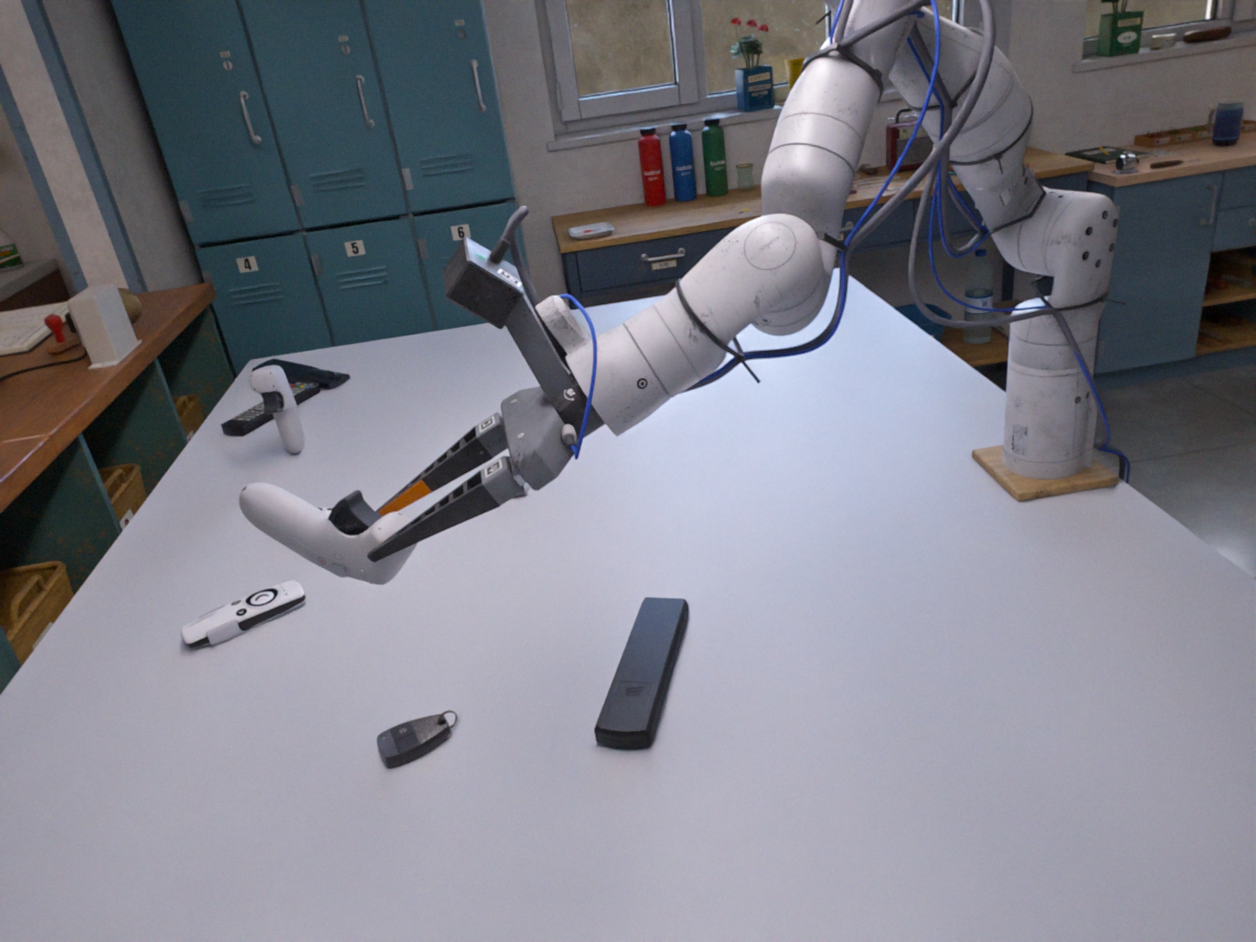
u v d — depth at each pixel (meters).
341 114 2.474
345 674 0.967
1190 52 3.090
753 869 0.694
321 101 2.455
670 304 0.695
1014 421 1.116
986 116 0.869
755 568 1.048
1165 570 0.954
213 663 1.014
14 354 1.933
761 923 0.654
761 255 0.665
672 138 2.920
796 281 0.664
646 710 0.830
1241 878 0.641
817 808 0.737
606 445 1.387
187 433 2.279
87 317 1.752
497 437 0.760
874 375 1.499
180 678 0.997
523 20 2.805
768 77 2.973
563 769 0.808
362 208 2.582
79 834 0.812
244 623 1.056
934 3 0.657
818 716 0.828
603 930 0.664
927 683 0.848
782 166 0.702
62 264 2.933
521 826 0.758
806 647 0.914
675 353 0.688
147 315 2.101
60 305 2.234
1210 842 0.669
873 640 0.911
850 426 1.343
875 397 1.422
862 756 0.780
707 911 0.667
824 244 0.731
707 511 1.175
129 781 0.864
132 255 2.296
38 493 1.650
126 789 0.855
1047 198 1.013
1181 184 2.868
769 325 0.719
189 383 2.415
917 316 3.222
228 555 1.228
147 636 1.078
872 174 3.009
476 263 0.633
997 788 0.733
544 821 0.759
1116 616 0.899
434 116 2.505
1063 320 1.009
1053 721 0.789
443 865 0.733
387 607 1.070
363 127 2.495
